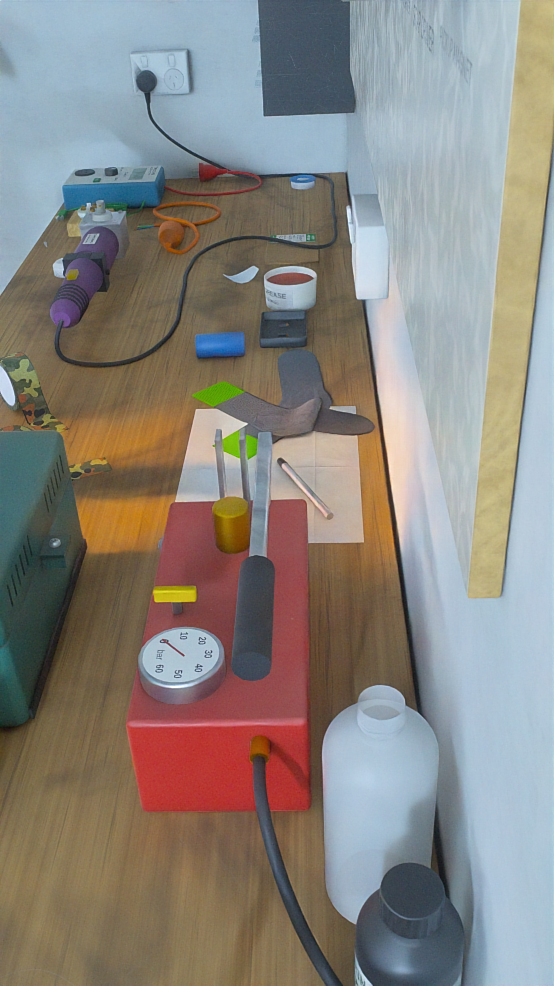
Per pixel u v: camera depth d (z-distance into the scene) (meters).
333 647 0.867
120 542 1.016
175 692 0.675
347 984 0.609
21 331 1.491
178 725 0.668
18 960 0.632
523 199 0.337
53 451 0.893
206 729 0.669
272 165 2.169
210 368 1.353
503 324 0.364
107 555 0.998
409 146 0.645
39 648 0.827
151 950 0.634
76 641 0.890
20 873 0.687
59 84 2.082
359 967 0.526
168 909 0.658
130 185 1.959
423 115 0.563
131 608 0.925
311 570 0.962
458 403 0.452
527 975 0.408
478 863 0.532
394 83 0.745
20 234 2.273
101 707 0.819
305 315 1.453
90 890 0.673
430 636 0.738
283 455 1.148
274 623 0.748
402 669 0.840
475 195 0.392
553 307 0.337
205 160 2.112
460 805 0.597
